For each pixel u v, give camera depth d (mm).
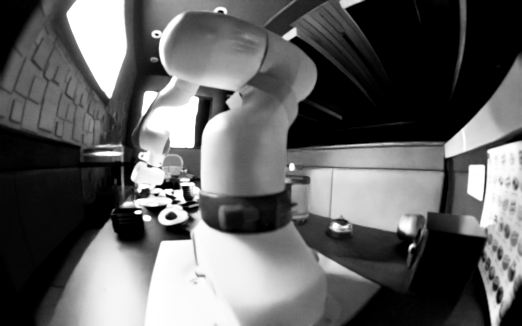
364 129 6794
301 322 99
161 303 123
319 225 467
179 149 3203
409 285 128
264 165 163
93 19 275
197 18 113
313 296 111
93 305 71
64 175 406
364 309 130
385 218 715
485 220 83
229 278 113
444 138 3576
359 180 863
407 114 4330
